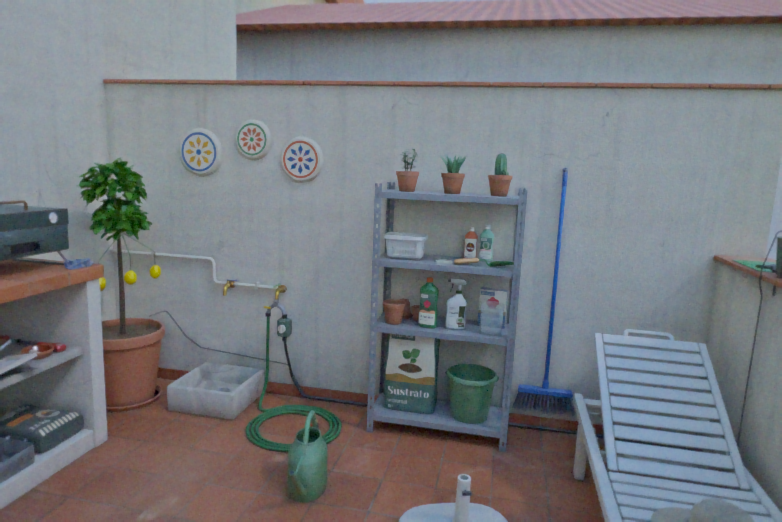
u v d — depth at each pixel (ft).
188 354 11.161
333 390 10.548
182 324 11.078
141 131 10.584
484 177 9.323
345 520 7.076
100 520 6.887
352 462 8.459
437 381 10.093
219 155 10.249
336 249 10.107
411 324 9.291
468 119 9.227
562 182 8.953
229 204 10.429
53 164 9.543
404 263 8.823
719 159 8.507
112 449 8.556
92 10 10.142
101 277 8.333
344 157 9.796
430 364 9.316
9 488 7.117
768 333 6.938
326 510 7.265
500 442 8.942
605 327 9.286
